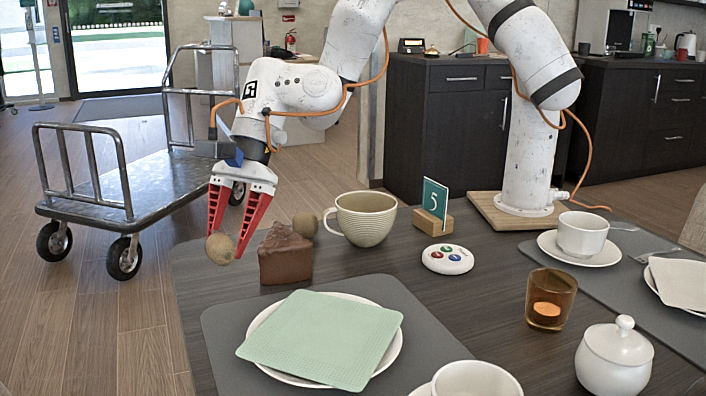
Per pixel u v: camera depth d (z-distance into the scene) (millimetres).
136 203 2274
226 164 737
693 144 3720
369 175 3325
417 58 2725
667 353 587
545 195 975
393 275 782
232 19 3802
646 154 3502
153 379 1584
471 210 1038
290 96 718
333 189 3329
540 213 963
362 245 858
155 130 4900
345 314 638
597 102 3144
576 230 786
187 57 7053
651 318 655
